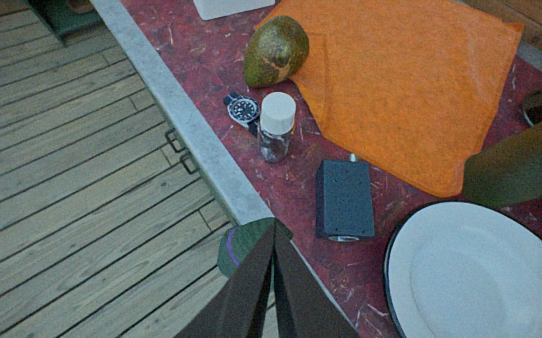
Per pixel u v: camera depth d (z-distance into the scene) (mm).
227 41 388
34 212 1278
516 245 256
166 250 1229
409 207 294
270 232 89
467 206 263
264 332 1112
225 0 387
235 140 319
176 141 1471
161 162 1413
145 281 1171
